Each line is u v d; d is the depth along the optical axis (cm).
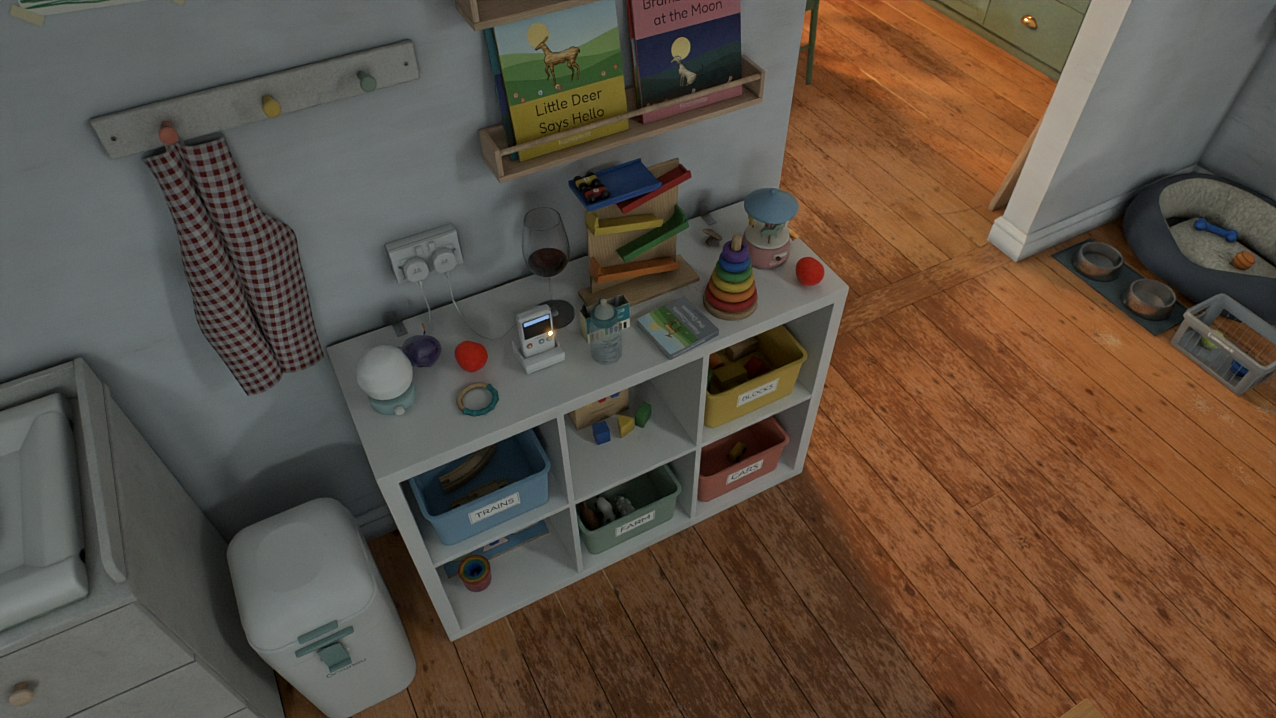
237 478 192.5
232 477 191.5
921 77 396.0
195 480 186.6
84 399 143.9
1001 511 236.5
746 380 218.0
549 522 231.2
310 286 166.1
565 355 174.2
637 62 162.3
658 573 224.5
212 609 168.4
